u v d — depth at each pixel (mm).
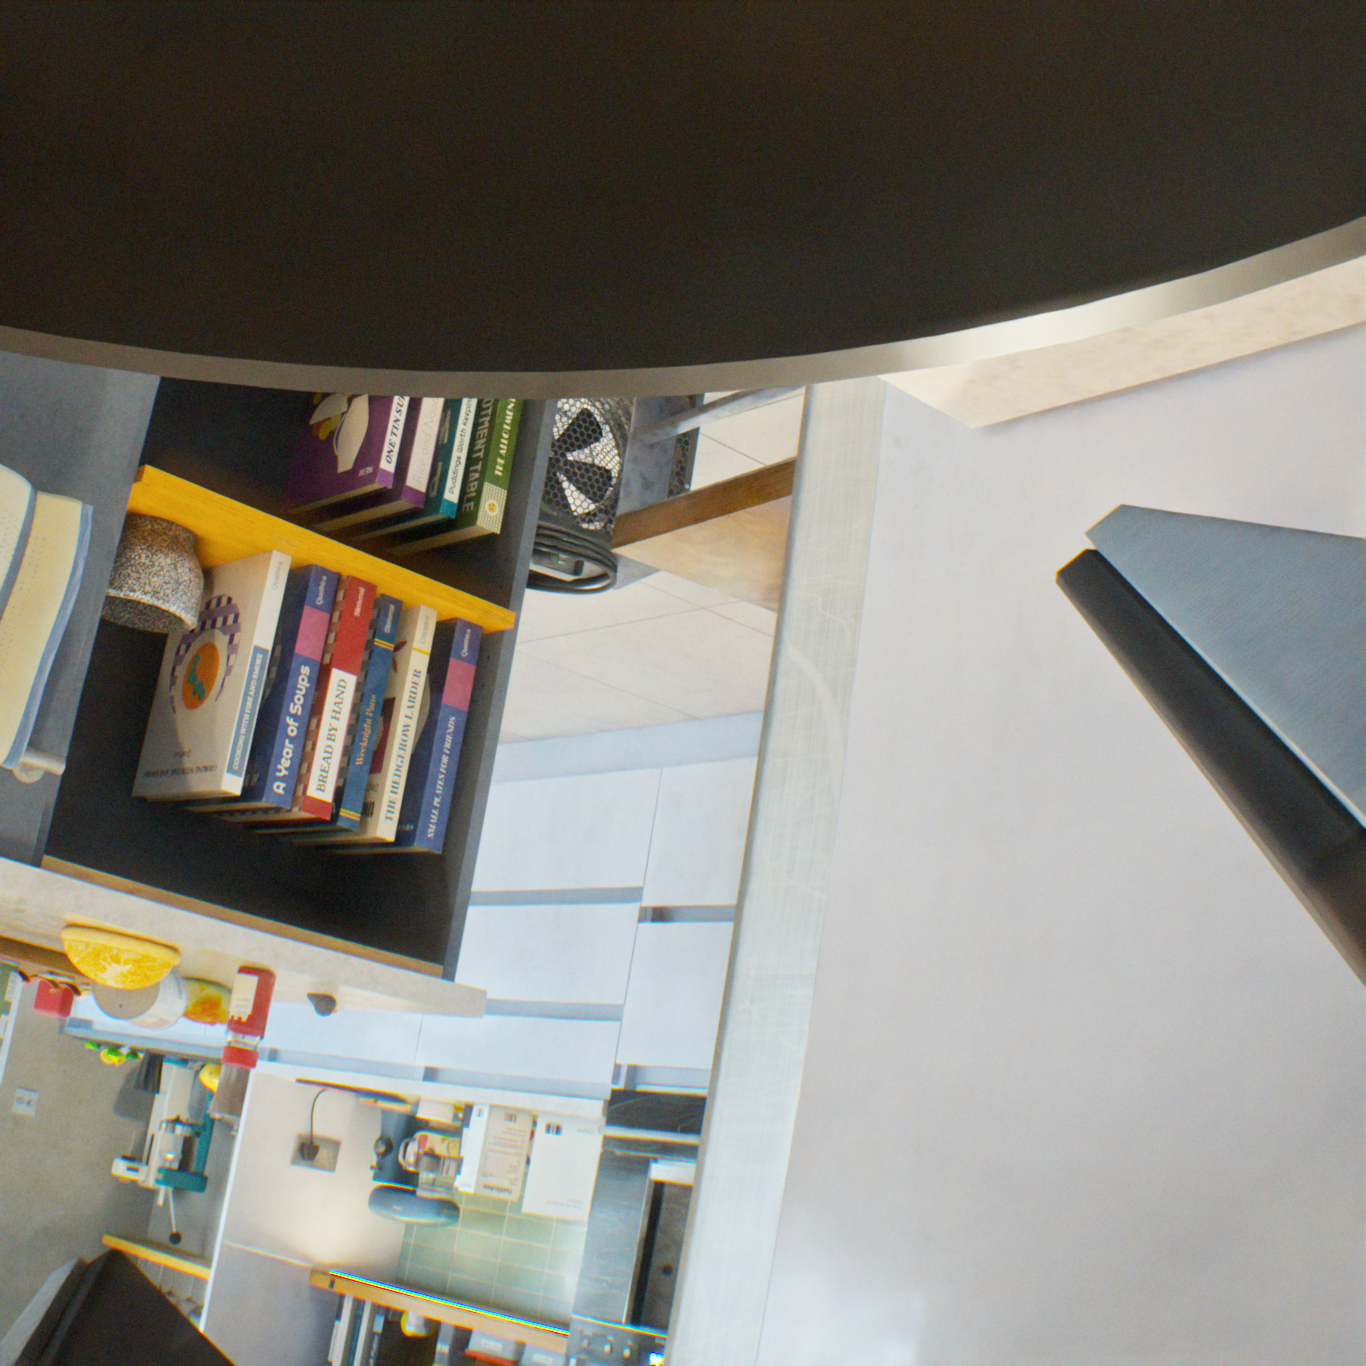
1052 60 202
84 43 256
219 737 1937
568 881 4356
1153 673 56
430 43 248
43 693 1752
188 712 2011
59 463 1821
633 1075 3986
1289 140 174
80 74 255
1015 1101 352
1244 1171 306
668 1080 3903
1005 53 207
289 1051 5042
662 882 4107
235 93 253
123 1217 6214
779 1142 453
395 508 2154
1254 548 56
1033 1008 358
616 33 239
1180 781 353
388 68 249
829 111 220
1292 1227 293
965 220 203
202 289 243
